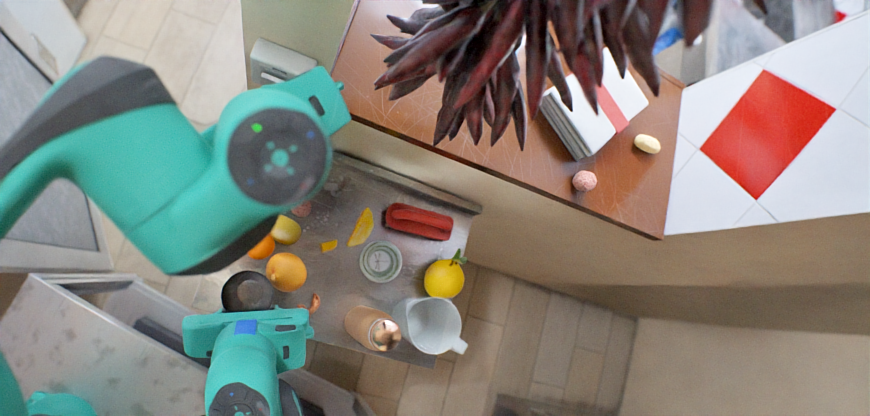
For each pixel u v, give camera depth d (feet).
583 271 4.953
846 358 4.292
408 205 3.262
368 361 5.916
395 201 3.360
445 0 1.352
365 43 2.426
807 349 4.764
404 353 3.252
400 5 2.523
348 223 3.224
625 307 6.775
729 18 4.915
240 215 1.013
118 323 2.850
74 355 2.663
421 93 2.503
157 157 0.974
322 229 3.159
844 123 2.006
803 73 2.306
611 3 0.941
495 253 5.352
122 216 0.994
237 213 1.006
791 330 4.990
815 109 2.187
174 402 2.834
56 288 2.696
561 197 2.736
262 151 0.948
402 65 1.290
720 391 5.652
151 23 5.469
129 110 0.929
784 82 2.418
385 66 2.450
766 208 2.328
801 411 4.571
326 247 3.079
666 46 6.308
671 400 6.324
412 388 6.069
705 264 3.371
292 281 2.827
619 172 2.911
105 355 2.728
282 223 2.934
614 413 7.117
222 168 0.938
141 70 0.970
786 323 4.674
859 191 1.856
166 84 5.463
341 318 3.132
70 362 2.650
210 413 1.573
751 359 5.401
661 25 0.846
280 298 3.014
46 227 3.439
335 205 3.208
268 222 1.154
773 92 2.477
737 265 3.158
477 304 6.527
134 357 2.786
